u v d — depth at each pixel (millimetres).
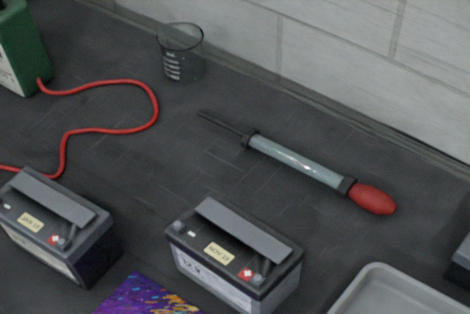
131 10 1368
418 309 886
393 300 896
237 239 823
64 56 1203
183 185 1026
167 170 1044
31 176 880
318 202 999
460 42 911
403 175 1022
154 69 1173
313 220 981
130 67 1178
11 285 934
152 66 1177
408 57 1000
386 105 1123
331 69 1137
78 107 1128
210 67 1170
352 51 1068
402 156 1043
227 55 1292
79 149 1075
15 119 1118
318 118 1094
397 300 896
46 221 848
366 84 1112
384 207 955
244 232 818
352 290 871
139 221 991
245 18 1167
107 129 1087
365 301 898
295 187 1016
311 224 978
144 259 954
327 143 1063
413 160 1038
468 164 1109
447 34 914
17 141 1090
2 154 1075
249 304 836
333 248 953
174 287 926
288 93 1271
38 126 1107
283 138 1072
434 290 864
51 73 1154
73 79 1167
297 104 1113
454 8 869
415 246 948
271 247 805
